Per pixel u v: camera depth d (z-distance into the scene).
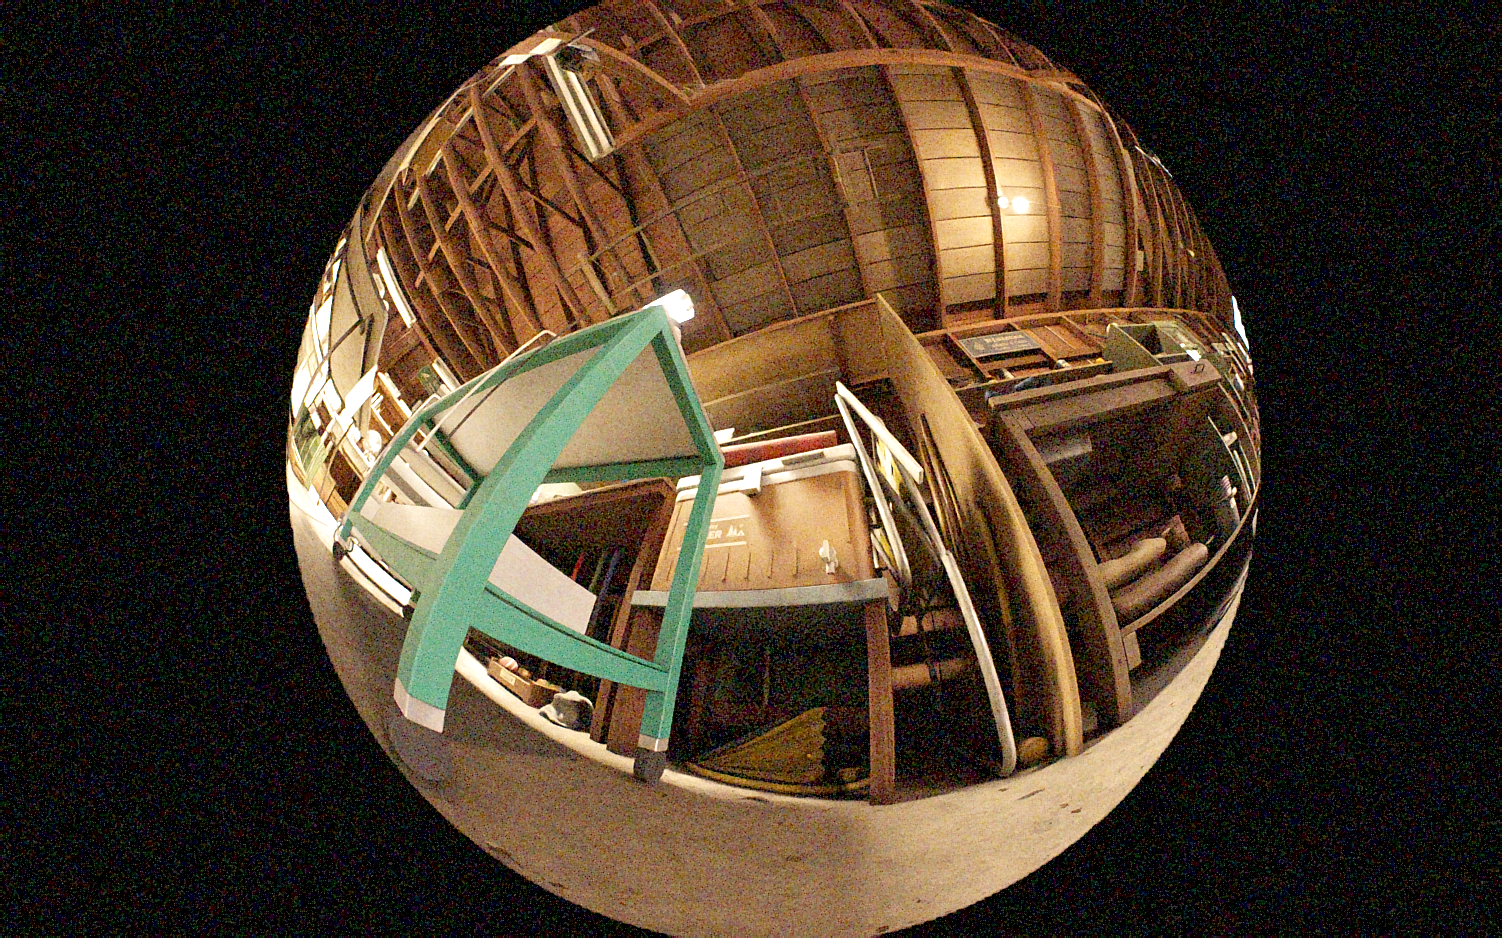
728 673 0.878
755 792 0.338
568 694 0.546
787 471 0.804
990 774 0.261
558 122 1.116
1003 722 0.274
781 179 1.631
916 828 0.158
